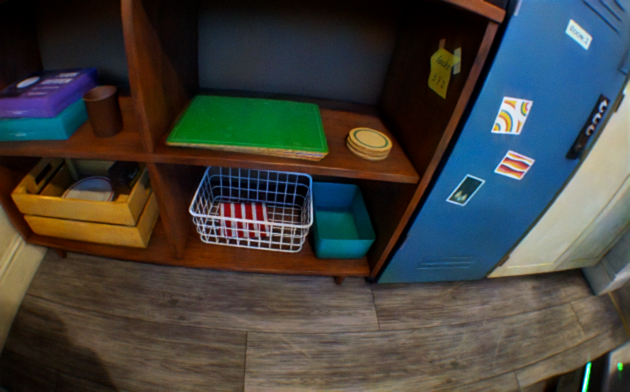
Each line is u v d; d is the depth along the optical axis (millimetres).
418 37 526
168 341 622
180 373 570
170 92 500
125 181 661
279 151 488
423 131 512
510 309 820
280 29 609
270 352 652
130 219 587
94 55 591
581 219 659
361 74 695
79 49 570
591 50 315
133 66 349
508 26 314
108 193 742
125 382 517
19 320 525
